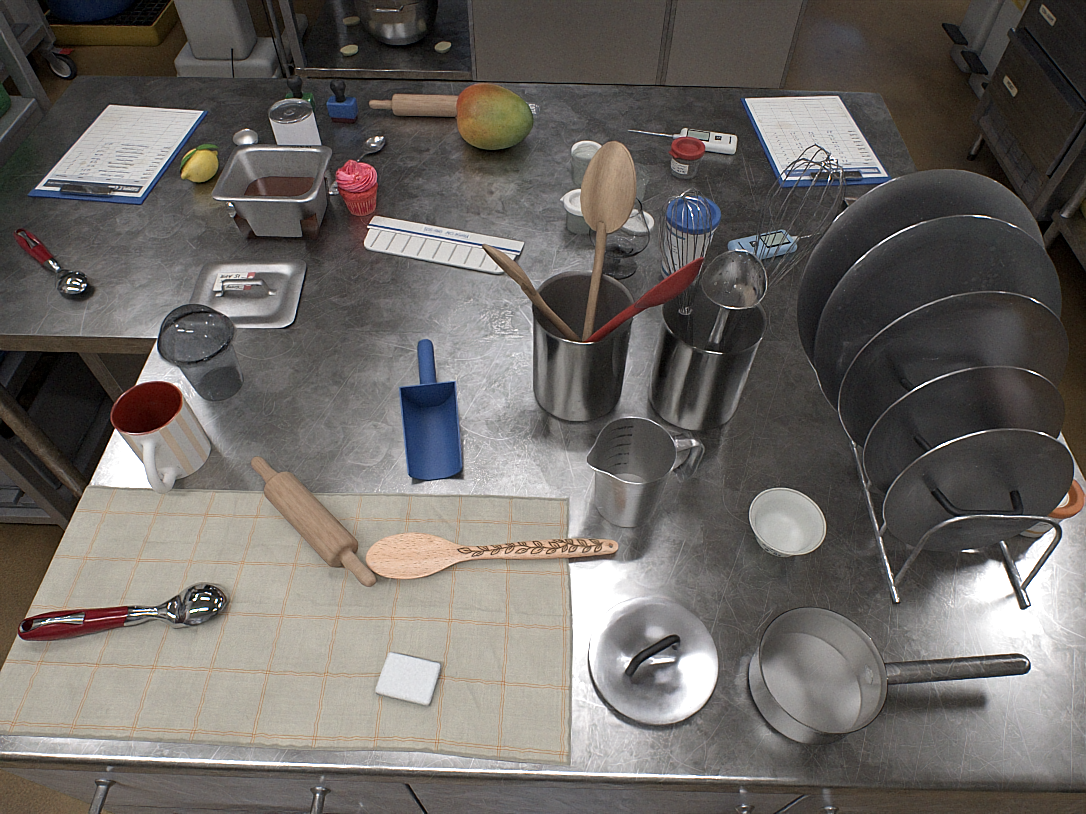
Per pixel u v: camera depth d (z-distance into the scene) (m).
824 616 0.770
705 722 0.757
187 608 0.797
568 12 2.740
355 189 1.276
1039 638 0.814
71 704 0.759
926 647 0.807
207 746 0.737
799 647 0.800
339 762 0.730
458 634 0.811
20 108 1.568
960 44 3.277
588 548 0.860
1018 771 0.730
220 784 0.799
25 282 1.221
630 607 0.822
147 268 1.245
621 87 1.621
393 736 0.744
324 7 3.266
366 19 2.912
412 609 0.822
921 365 0.862
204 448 0.938
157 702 0.762
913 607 0.836
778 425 0.993
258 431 0.977
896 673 0.746
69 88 1.601
